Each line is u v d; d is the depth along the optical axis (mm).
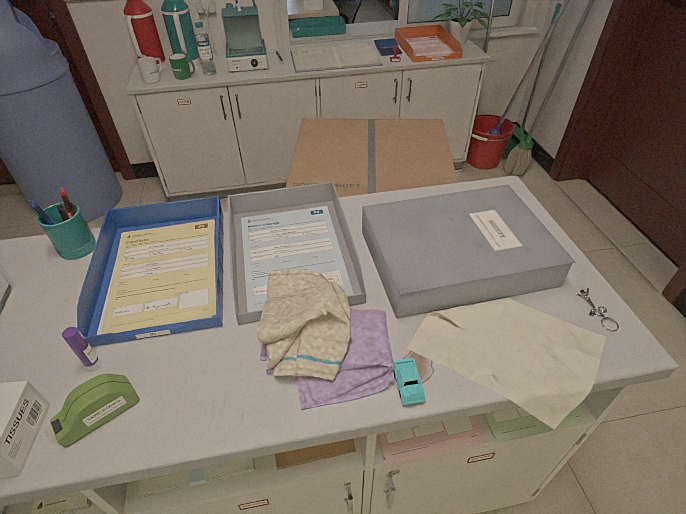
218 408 713
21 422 652
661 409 1576
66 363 779
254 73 2103
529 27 2514
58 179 2191
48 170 2146
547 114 2600
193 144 2244
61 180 2201
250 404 717
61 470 647
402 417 697
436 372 753
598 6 2105
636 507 1351
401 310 822
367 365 723
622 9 1970
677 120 1977
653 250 2165
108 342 802
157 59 2042
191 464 666
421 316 840
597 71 2159
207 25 2207
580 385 732
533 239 880
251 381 747
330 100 2217
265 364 747
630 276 2043
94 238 1001
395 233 900
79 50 2165
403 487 999
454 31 2299
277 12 2218
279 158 2389
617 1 1972
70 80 2095
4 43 1790
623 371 748
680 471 1424
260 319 834
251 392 732
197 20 2184
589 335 801
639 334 802
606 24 2052
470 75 2263
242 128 2233
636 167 2236
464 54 2232
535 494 1234
